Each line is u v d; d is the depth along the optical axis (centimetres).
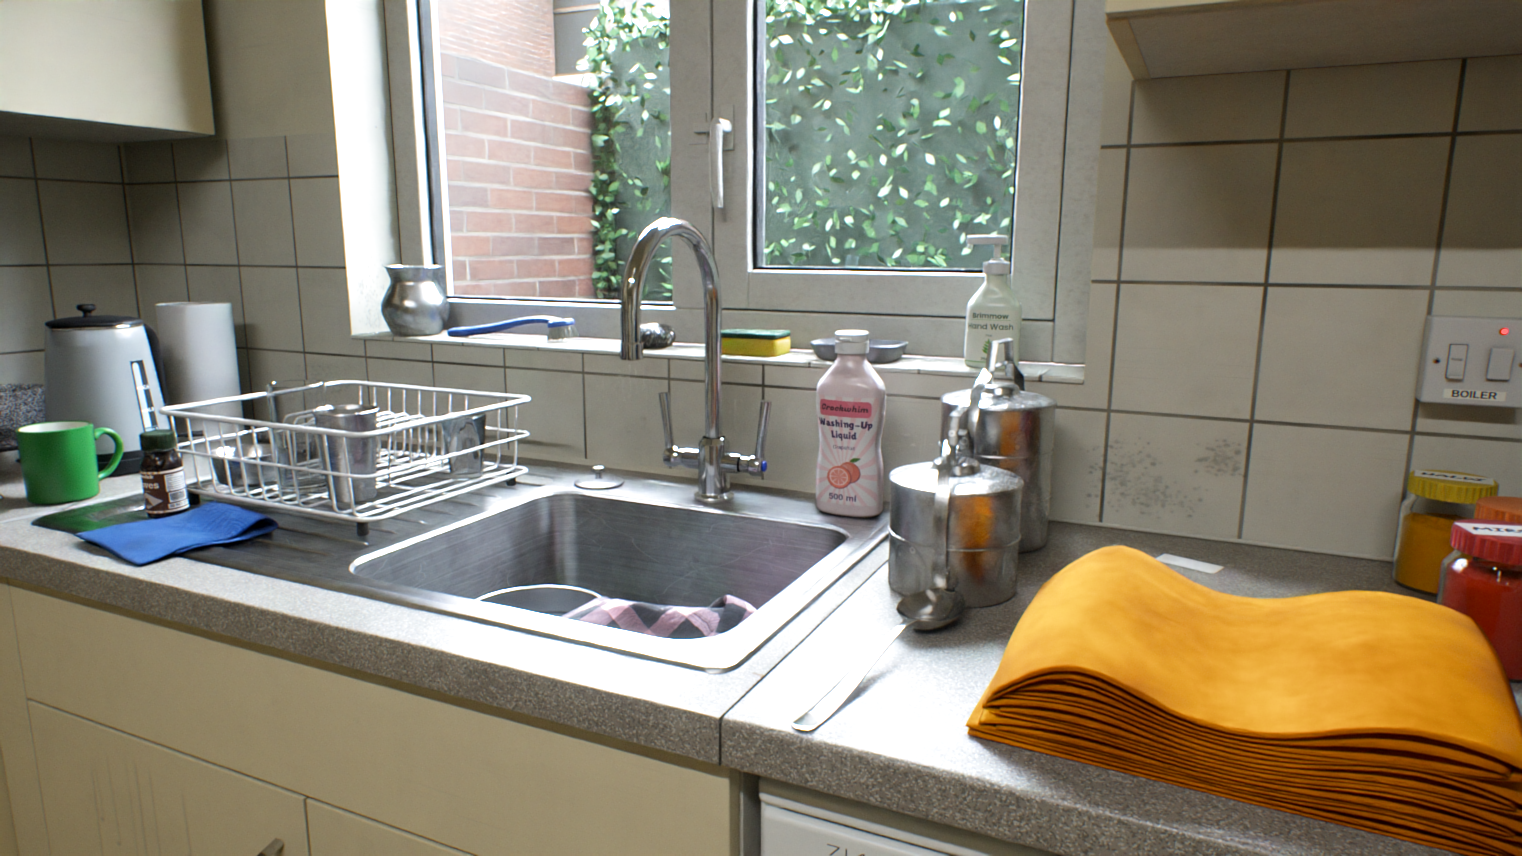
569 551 129.1
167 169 175.3
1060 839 57.8
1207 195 103.2
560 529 128.6
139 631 100.0
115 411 136.1
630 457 141.8
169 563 99.2
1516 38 82.9
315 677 88.9
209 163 170.2
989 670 74.9
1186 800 57.4
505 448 152.0
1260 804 56.8
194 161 171.8
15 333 165.7
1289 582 95.0
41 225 168.0
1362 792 54.1
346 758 89.0
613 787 75.4
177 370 156.8
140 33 149.6
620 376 140.1
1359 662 59.6
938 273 130.4
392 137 166.6
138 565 97.9
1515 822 51.5
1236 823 55.1
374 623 83.7
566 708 73.2
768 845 71.0
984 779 59.7
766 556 117.1
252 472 121.5
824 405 115.0
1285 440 104.1
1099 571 73.1
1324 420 102.1
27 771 115.3
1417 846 53.1
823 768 64.1
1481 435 96.4
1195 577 96.3
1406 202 95.7
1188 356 106.8
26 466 119.9
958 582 86.9
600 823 76.6
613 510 126.1
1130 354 109.4
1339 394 101.1
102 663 104.1
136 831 107.0
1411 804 53.7
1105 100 105.9
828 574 95.6
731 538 118.9
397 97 164.4
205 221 173.3
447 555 111.6
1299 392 102.7
